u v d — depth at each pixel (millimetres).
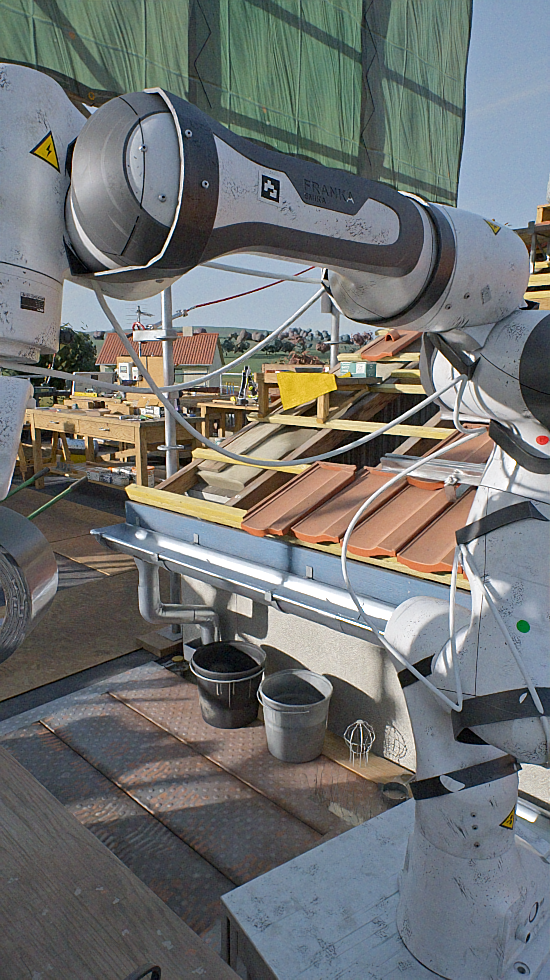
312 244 430
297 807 2005
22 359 453
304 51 3068
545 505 639
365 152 3540
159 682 2773
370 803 1883
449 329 596
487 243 550
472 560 671
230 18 2766
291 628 2514
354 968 721
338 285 531
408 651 725
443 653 678
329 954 737
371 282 490
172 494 2506
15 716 2511
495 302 575
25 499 6322
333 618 1723
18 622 441
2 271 410
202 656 2555
